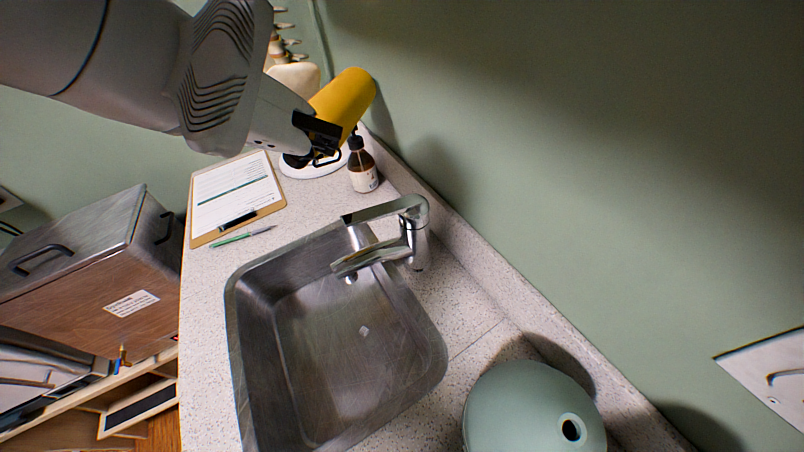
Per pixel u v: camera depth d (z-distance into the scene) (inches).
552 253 9.82
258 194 23.57
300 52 26.54
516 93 8.19
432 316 14.71
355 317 19.89
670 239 5.75
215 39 4.12
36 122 17.16
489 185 11.62
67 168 20.27
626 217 6.62
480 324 14.17
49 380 18.30
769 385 4.31
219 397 11.96
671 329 6.46
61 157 19.54
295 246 18.96
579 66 6.09
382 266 17.33
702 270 5.27
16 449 20.74
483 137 10.58
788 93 3.08
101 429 28.10
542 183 8.85
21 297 13.67
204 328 14.70
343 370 17.15
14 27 2.31
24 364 16.21
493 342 13.42
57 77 2.98
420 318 14.59
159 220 21.62
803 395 3.76
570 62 6.24
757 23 3.09
